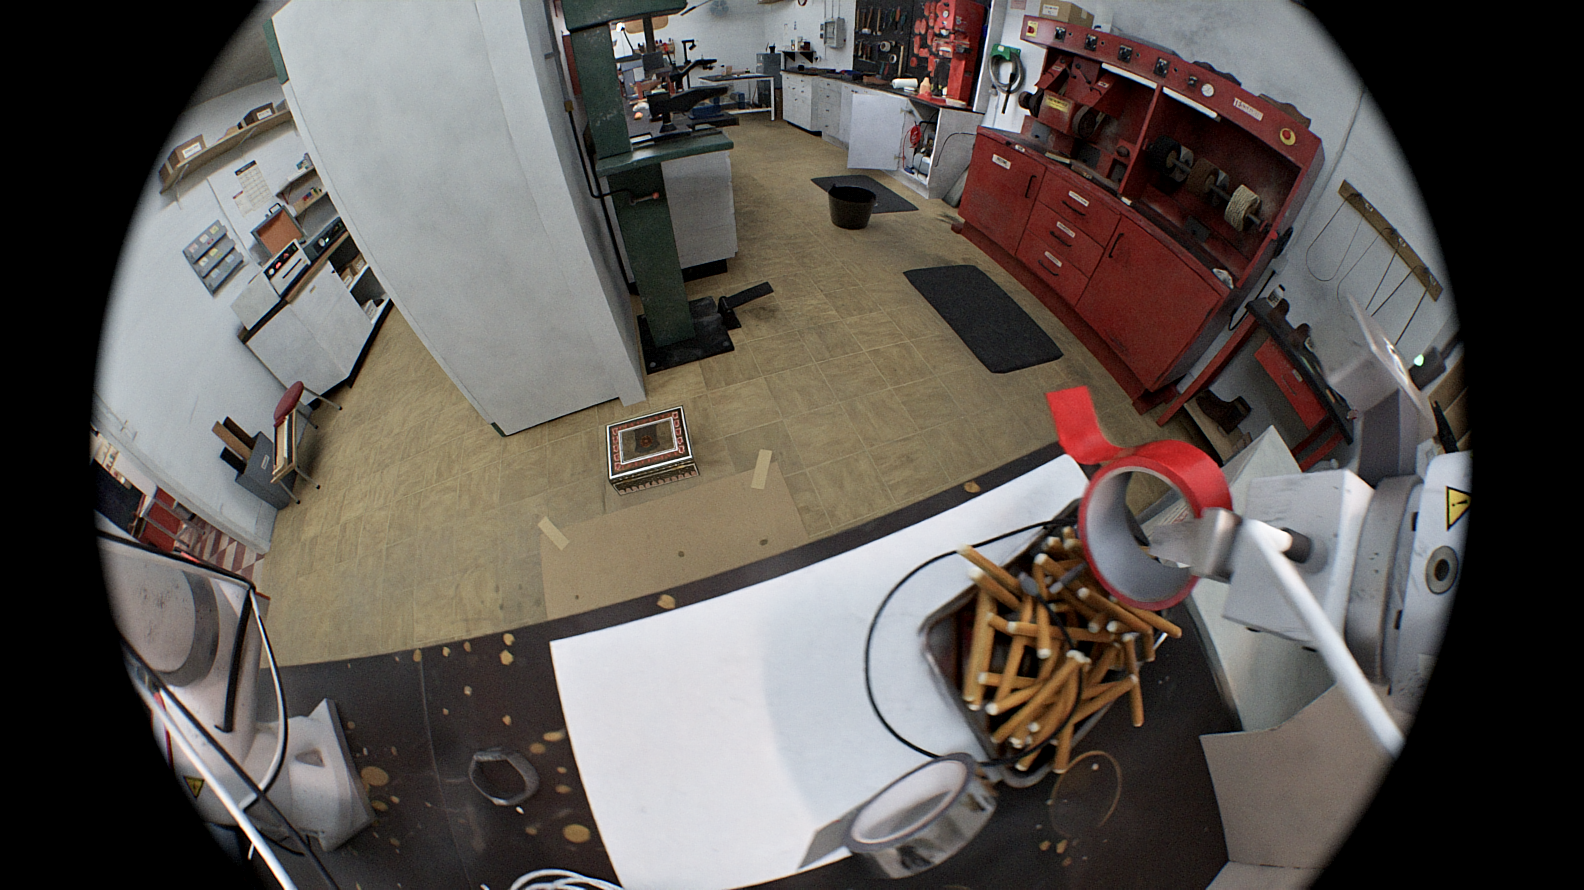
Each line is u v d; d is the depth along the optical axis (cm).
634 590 116.7
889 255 222.9
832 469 140.9
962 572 31.3
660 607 30.3
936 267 216.3
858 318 187.0
